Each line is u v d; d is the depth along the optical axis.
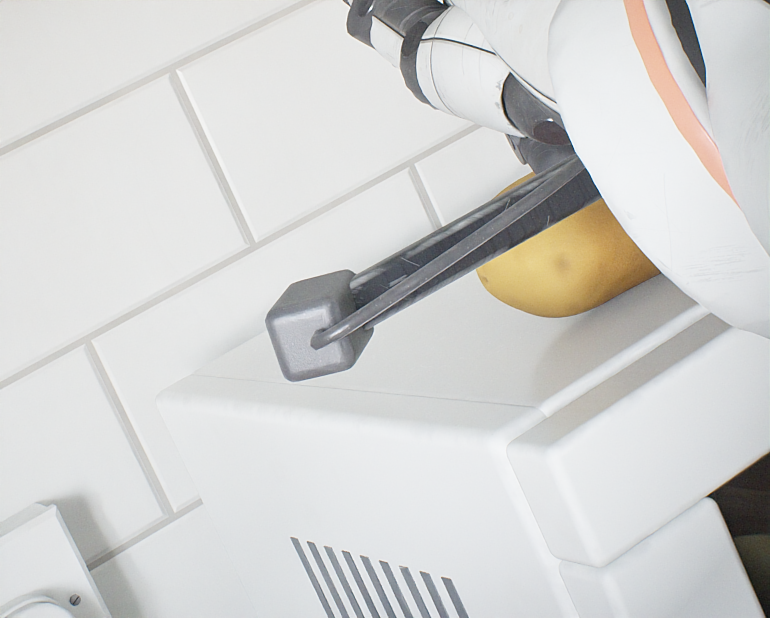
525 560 0.619
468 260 0.443
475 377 0.673
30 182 0.913
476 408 0.638
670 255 0.355
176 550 0.935
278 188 0.964
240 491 0.828
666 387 0.591
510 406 0.624
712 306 0.361
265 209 0.961
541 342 0.678
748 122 0.313
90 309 0.922
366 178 0.984
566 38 0.371
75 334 0.919
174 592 0.934
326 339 0.415
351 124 0.982
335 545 0.760
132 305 0.931
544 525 0.596
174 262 0.941
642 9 0.354
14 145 0.910
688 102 0.345
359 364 0.762
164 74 0.942
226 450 0.819
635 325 0.648
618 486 0.582
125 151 0.933
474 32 0.536
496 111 0.535
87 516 0.918
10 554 0.867
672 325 0.633
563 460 0.574
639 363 0.613
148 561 0.929
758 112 0.311
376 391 0.715
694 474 0.594
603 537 0.579
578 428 0.581
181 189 0.944
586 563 0.584
